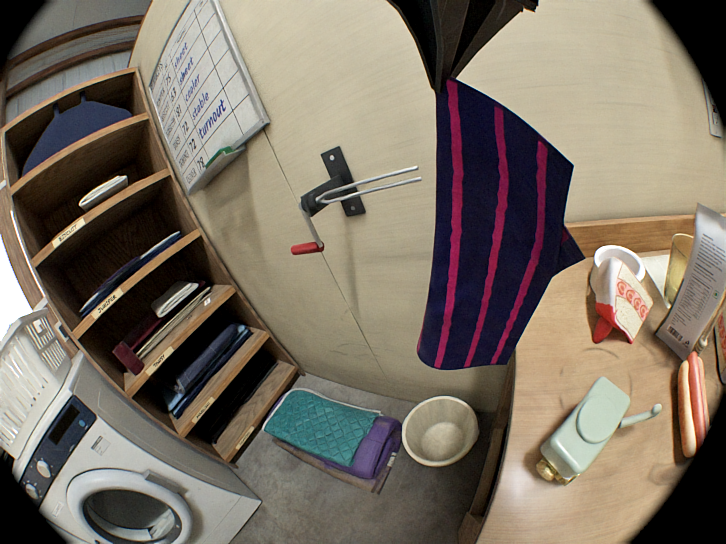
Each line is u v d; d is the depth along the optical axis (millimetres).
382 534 413
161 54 407
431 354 230
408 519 447
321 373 1214
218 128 510
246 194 629
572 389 142
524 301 170
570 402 132
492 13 51
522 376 195
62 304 385
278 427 783
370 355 822
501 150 108
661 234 130
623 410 56
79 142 366
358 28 256
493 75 220
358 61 298
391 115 338
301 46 311
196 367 853
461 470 554
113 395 444
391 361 782
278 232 657
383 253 521
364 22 245
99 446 215
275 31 301
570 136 204
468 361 220
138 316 945
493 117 96
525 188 107
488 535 66
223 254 938
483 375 599
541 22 117
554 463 78
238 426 965
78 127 355
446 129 131
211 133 533
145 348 706
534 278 150
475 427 544
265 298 964
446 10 54
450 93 111
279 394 1149
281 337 1159
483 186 140
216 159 494
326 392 1168
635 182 152
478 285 180
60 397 172
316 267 664
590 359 151
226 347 1048
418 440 717
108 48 489
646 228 156
